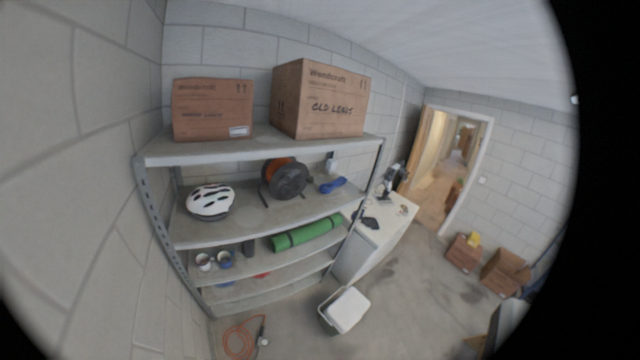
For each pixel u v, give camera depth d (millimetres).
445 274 894
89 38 170
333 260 1114
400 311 742
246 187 936
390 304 848
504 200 681
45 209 86
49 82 102
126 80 353
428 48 704
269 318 900
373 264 1188
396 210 1249
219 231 588
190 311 535
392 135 1687
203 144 501
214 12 667
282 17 803
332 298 1059
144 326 183
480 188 1037
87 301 90
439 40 551
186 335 360
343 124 683
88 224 167
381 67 1254
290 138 645
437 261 1109
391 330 602
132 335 132
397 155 1942
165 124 754
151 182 537
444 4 295
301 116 590
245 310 912
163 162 382
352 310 737
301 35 883
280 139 621
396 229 1010
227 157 452
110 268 182
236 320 858
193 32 666
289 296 1118
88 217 172
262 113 950
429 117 1642
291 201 831
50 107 110
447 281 801
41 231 69
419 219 1952
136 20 339
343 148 635
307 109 590
